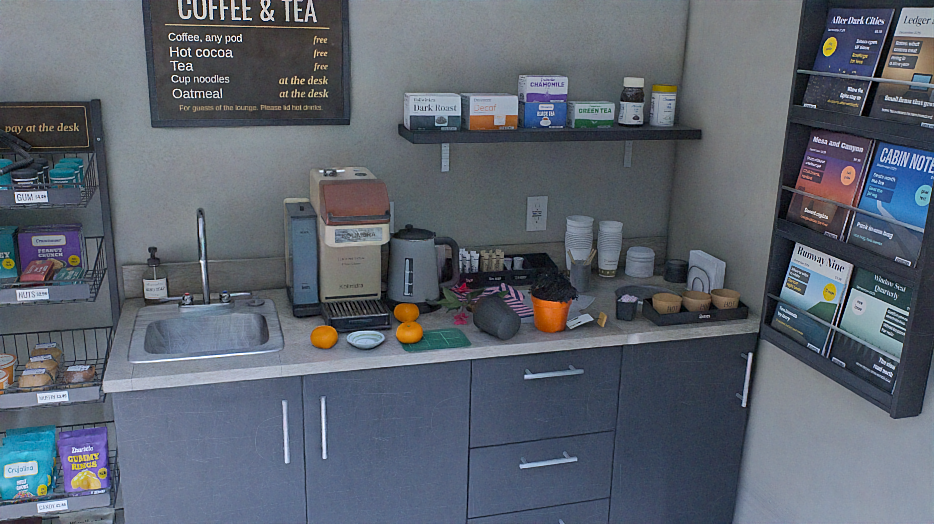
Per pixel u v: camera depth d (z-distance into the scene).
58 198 2.050
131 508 2.056
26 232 2.223
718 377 2.477
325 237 2.196
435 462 2.274
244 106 2.432
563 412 2.350
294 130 2.503
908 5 1.880
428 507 2.307
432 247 2.425
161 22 2.305
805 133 2.209
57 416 2.533
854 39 2.018
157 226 2.464
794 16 2.271
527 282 2.708
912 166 1.881
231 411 2.062
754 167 2.480
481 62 2.612
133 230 2.447
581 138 2.566
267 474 2.138
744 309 2.453
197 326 2.345
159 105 2.363
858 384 2.003
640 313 2.483
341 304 2.381
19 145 2.213
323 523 2.225
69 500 2.208
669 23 2.761
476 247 2.761
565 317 2.311
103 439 2.291
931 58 1.794
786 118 2.328
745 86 2.498
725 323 2.421
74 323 2.472
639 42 2.749
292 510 2.187
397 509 2.280
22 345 2.446
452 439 2.269
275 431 2.111
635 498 2.513
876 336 1.984
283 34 2.408
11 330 2.425
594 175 2.836
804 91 2.172
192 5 2.316
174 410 2.019
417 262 2.398
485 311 2.243
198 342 2.355
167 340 2.326
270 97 2.446
